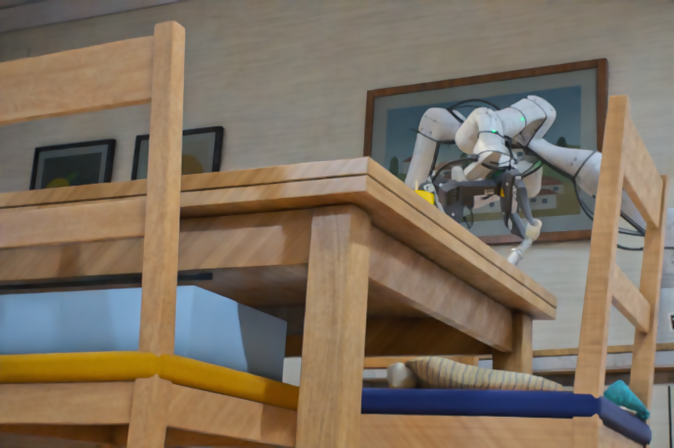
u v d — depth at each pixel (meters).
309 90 4.192
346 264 1.408
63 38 4.872
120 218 1.373
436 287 1.736
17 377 1.392
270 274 1.903
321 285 1.415
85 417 1.331
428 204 1.570
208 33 4.503
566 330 3.474
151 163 1.355
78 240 1.402
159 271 1.319
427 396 1.517
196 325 1.412
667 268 2.373
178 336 1.402
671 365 2.218
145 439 1.273
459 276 1.828
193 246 1.540
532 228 2.057
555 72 3.718
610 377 2.578
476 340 2.140
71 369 1.350
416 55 4.018
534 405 1.451
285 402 1.540
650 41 3.623
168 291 1.325
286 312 2.173
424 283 1.691
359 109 4.064
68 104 1.449
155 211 1.339
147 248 1.334
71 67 1.458
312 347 1.396
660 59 3.590
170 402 1.314
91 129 4.646
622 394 1.678
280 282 1.964
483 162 2.143
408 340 2.206
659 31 3.619
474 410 1.485
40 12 4.937
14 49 4.991
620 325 3.403
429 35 4.016
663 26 3.618
